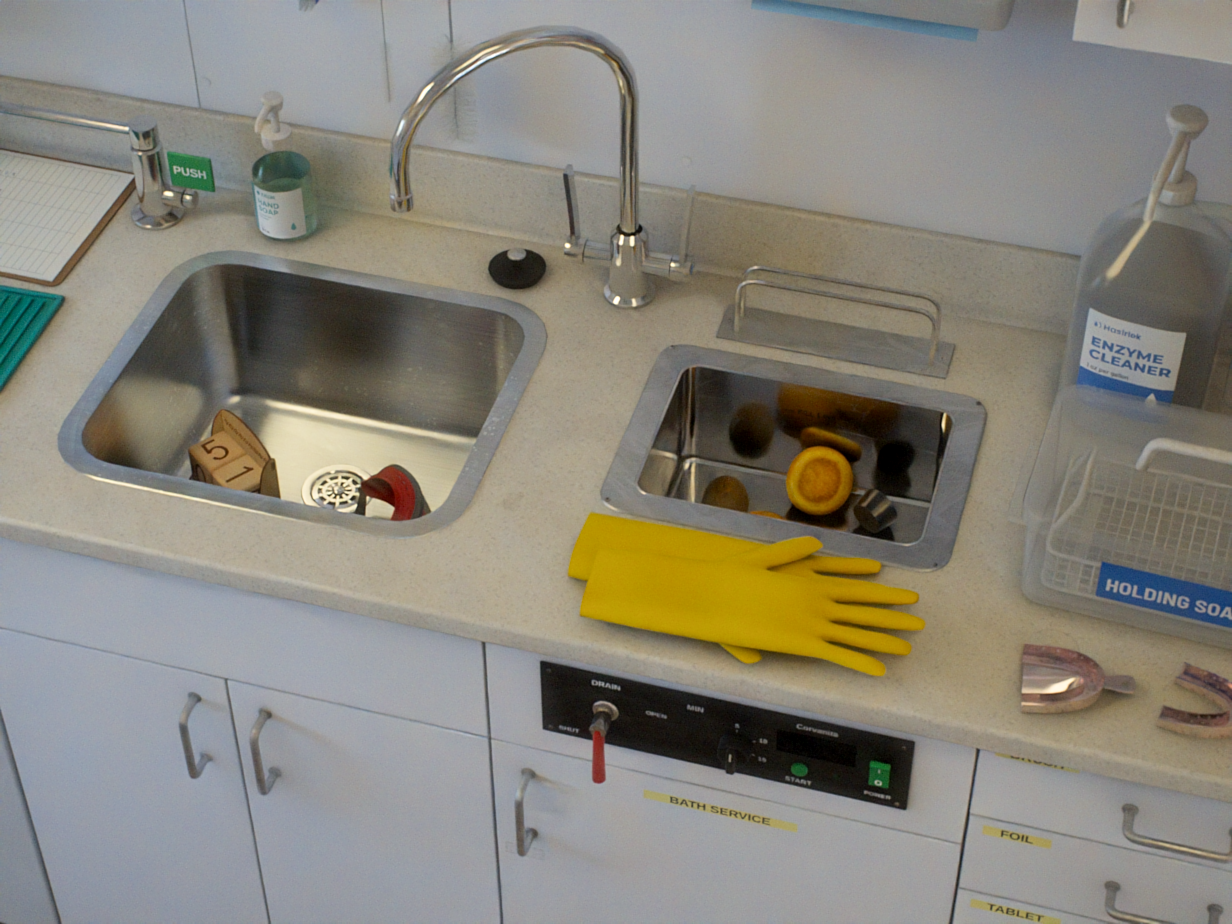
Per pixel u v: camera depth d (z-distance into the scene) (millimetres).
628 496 2365
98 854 2761
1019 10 2320
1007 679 2179
